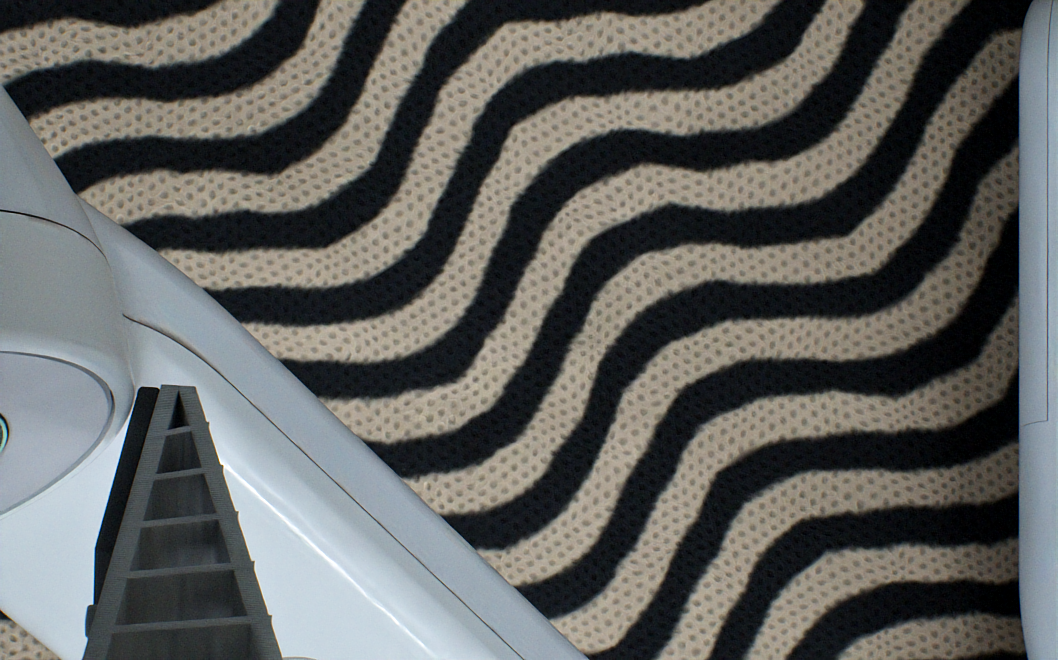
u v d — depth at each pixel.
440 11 0.542
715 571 0.548
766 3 0.543
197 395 0.269
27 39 0.540
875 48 0.544
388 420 0.545
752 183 0.545
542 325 0.545
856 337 0.547
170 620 0.234
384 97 0.542
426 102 0.542
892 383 0.547
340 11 0.541
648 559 0.548
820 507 0.548
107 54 0.540
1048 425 0.514
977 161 0.546
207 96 0.541
